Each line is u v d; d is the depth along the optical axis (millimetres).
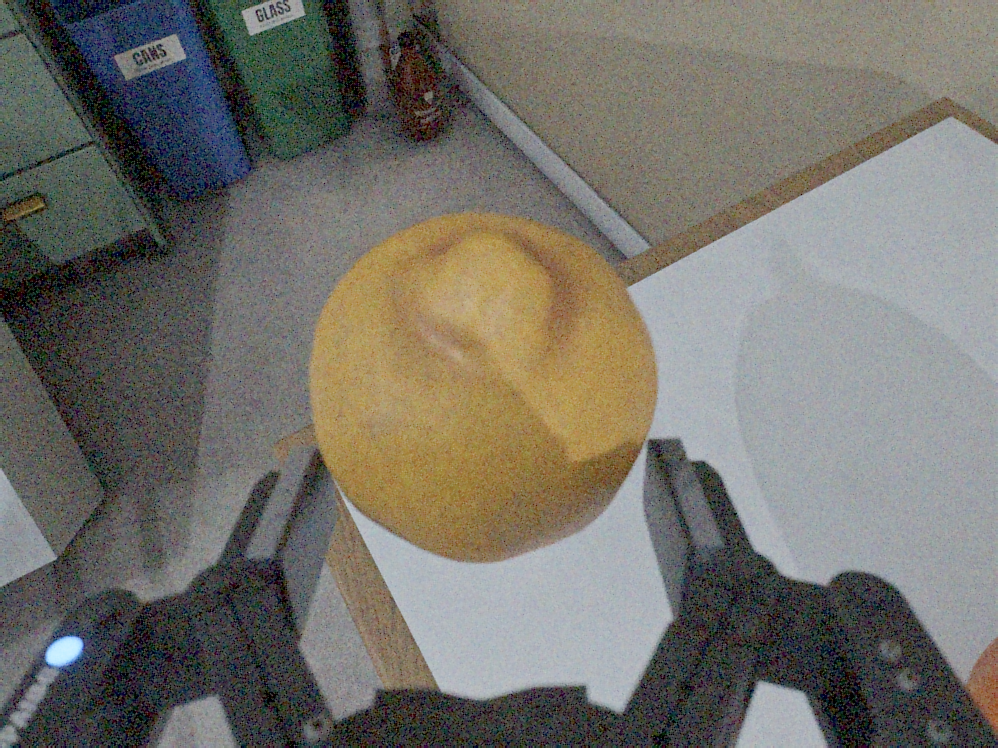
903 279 626
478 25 1805
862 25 869
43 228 1526
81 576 1293
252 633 109
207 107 1709
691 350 595
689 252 662
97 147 1469
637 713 90
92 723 100
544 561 500
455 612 483
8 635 1238
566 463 124
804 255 648
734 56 1083
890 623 107
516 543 137
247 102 1893
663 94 1279
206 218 1827
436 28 2054
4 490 1024
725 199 1264
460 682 457
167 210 1854
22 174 1425
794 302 618
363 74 1920
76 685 102
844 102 946
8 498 1027
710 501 142
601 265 138
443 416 119
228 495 1370
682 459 148
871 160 716
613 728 88
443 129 1977
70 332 1633
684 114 1253
